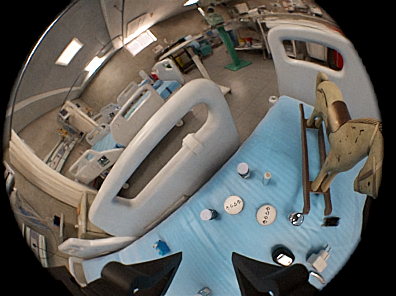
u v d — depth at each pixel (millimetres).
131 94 2265
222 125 299
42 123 647
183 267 208
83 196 729
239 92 1359
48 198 410
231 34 1786
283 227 155
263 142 290
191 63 2841
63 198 608
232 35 1809
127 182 1612
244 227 209
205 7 2347
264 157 270
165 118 206
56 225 301
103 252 354
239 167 250
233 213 235
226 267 165
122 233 332
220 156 375
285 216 167
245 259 50
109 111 2158
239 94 1339
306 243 92
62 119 1067
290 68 227
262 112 1022
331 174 88
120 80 3143
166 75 1326
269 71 1245
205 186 332
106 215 240
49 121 857
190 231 270
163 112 204
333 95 59
